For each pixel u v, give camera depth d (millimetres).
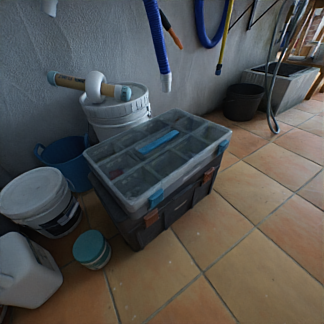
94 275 624
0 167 787
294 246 647
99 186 564
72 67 788
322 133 1172
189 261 635
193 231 721
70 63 775
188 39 1018
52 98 817
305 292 543
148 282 595
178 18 918
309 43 1560
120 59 879
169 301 553
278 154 1044
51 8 568
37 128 857
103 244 596
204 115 1501
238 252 646
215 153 600
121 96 690
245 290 558
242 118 1347
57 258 680
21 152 879
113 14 759
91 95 659
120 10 765
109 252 652
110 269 635
